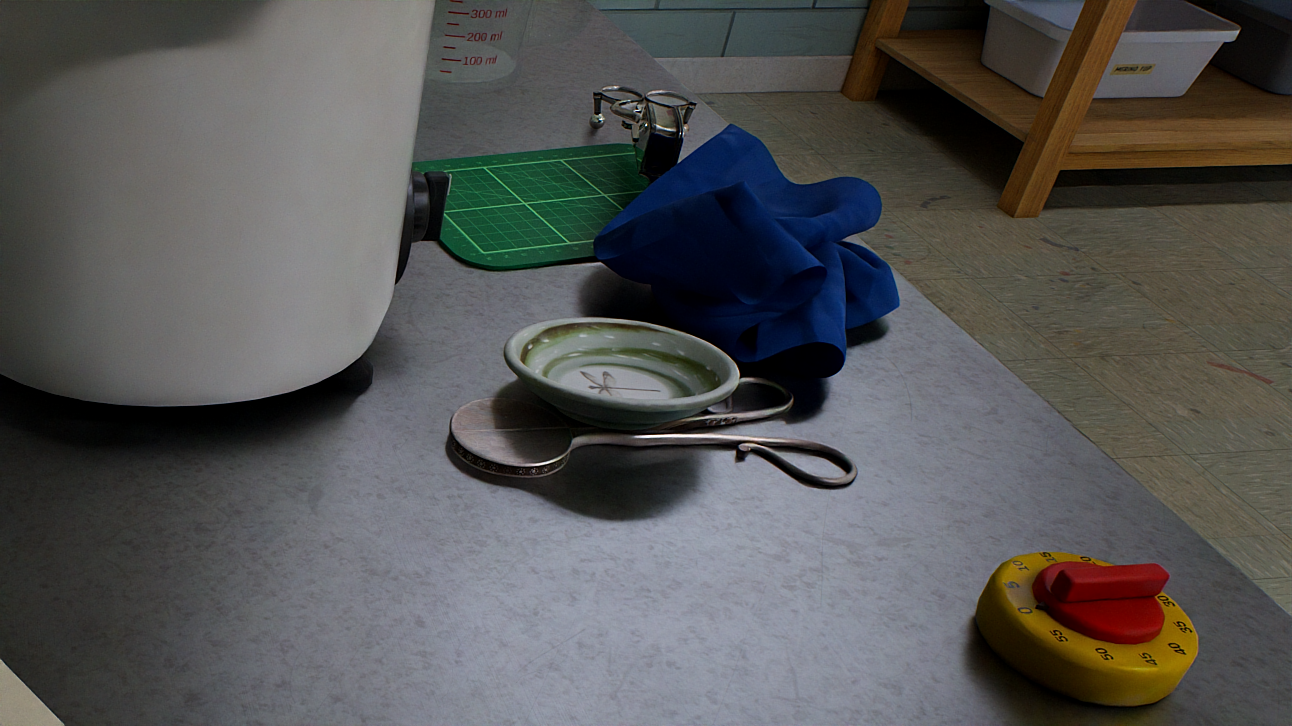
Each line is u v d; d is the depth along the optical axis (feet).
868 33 11.031
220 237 1.678
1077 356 8.073
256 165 1.629
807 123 10.872
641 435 1.870
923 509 1.788
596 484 1.808
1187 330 8.370
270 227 1.687
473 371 2.024
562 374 1.968
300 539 1.695
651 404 1.768
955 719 1.484
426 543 1.697
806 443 1.882
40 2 1.516
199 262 1.694
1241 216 9.731
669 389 1.926
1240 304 8.664
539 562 1.675
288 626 1.568
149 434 1.866
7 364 1.858
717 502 1.785
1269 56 10.164
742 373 2.045
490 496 1.779
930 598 1.645
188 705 1.463
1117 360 8.051
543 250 2.330
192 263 1.694
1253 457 7.281
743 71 11.232
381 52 1.627
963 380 2.050
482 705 1.477
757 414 1.937
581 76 3.031
